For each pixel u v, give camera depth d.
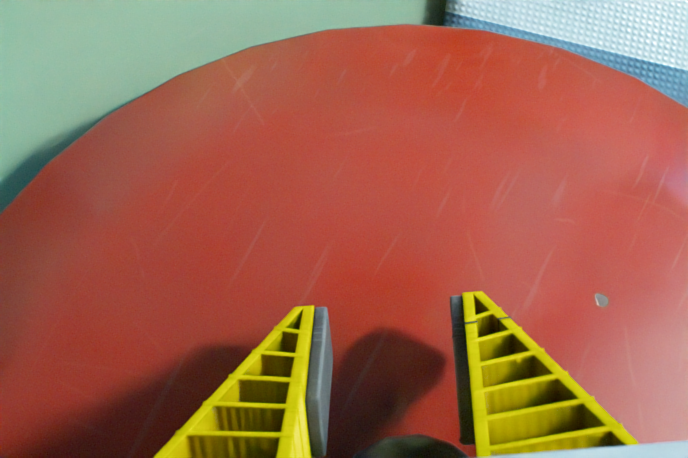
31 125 0.316
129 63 0.319
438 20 0.321
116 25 0.321
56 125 0.316
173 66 0.319
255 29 0.321
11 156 0.315
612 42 0.317
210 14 0.321
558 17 0.318
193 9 0.322
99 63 0.319
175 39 0.320
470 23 0.318
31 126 0.316
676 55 0.317
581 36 0.317
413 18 0.321
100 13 0.321
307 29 0.321
